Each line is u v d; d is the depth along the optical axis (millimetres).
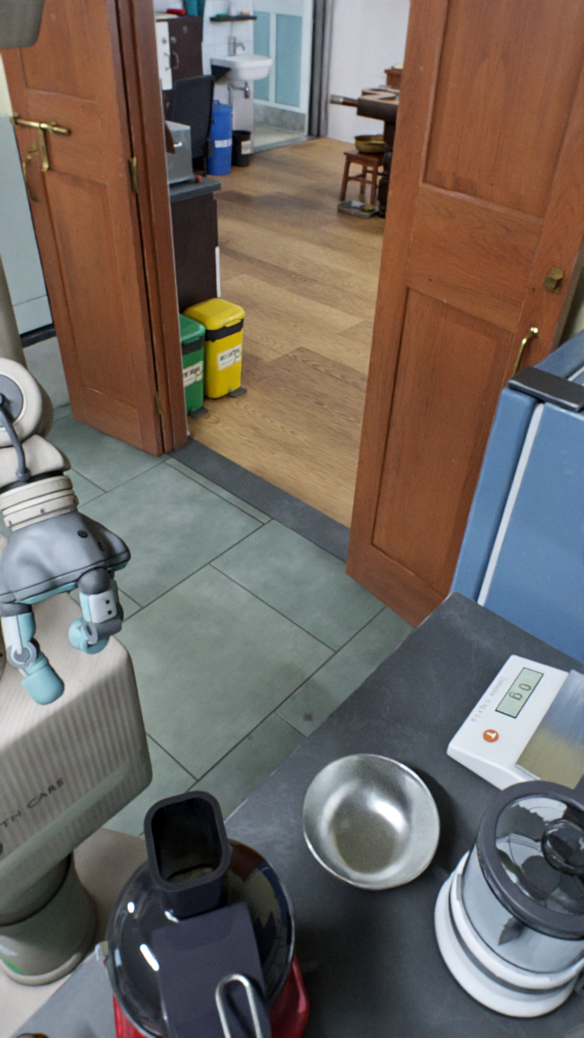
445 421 1720
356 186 5991
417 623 2145
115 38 1928
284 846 802
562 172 1253
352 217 5329
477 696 970
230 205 5455
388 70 6130
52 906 1059
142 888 552
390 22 6392
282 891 565
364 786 841
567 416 894
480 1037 668
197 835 575
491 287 1462
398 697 964
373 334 1786
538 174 1292
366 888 724
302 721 1909
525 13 1195
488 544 1087
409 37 1376
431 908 756
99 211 2283
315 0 6692
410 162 1491
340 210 5416
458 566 1153
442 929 712
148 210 2264
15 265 2652
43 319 2846
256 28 7187
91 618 543
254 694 1972
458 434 1704
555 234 1310
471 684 985
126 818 1685
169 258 2403
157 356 2580
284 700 1961
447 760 893
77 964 1214
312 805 802
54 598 832
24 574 529
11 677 741
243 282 4272
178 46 5252
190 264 2978
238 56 6024
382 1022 675
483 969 652
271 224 5136
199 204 2870
